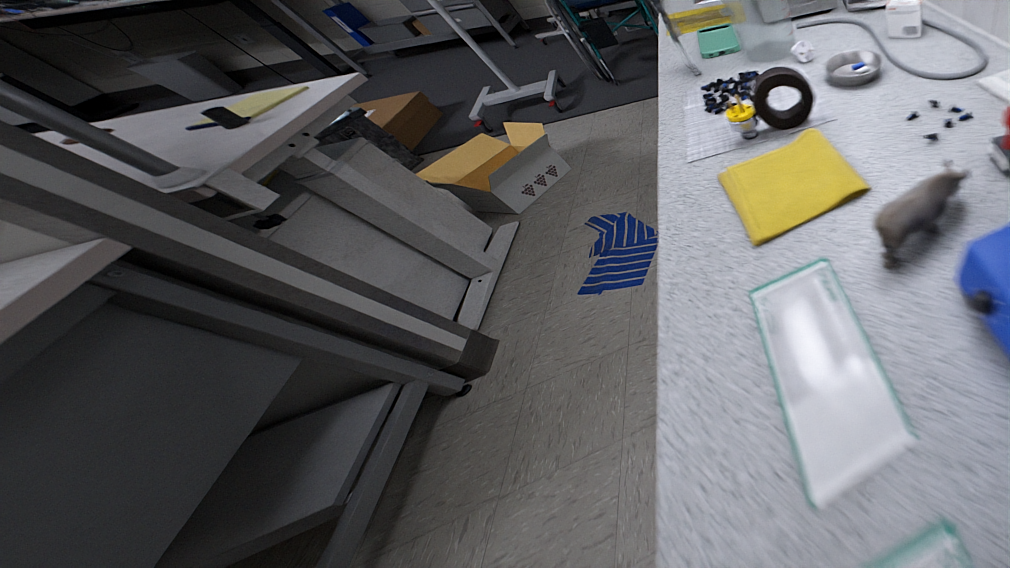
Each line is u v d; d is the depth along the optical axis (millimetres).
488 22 3129
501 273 1461
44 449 548
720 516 208
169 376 670
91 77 2760
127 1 2205
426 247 1258
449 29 3054
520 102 2537
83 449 575
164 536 611
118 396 618
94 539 558
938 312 291
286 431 916
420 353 1024
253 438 909
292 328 815
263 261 790
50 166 599
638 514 896
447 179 1639
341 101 1114
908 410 242
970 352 267
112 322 637
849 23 777
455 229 1437
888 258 313
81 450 573
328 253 1032
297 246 975
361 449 879
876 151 448
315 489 824
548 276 1437
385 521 914
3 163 563
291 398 946
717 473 223
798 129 490
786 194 392
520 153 1635
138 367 645
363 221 1144
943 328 281
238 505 811
